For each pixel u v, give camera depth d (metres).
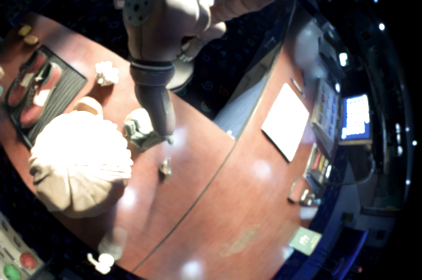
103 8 1.571
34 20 0.525
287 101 0.559
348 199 1.595
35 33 0.514
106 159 0.328
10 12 0.972
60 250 1.131
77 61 0.512
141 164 0.485
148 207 0.469
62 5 1.547
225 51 1.608
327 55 0.637
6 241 0.766
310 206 0.505
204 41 0.577
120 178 0.341
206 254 0.459
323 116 0.557
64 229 1.187
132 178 0.477
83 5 1.564
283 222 0.499
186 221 0.472
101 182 0.309
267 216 0.497
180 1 0.126
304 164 0.545
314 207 0.524
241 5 0.281
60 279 0.839
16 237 0.870
